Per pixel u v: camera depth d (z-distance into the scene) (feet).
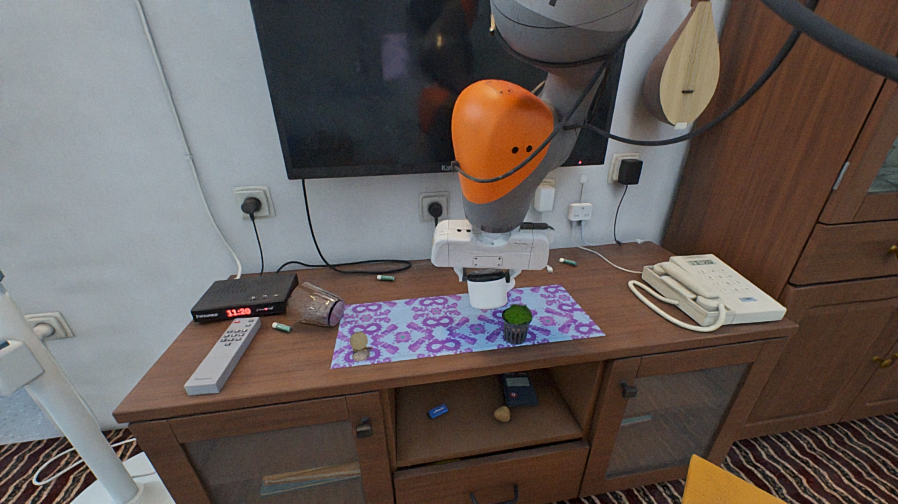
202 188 2.607
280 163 2.619
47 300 2.784
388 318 2.260
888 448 3.150
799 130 2.207
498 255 1.861
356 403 1.834
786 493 2.813
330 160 2.331
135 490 2.590
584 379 2.302
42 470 3.068
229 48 2.267
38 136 2.308
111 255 2.712
